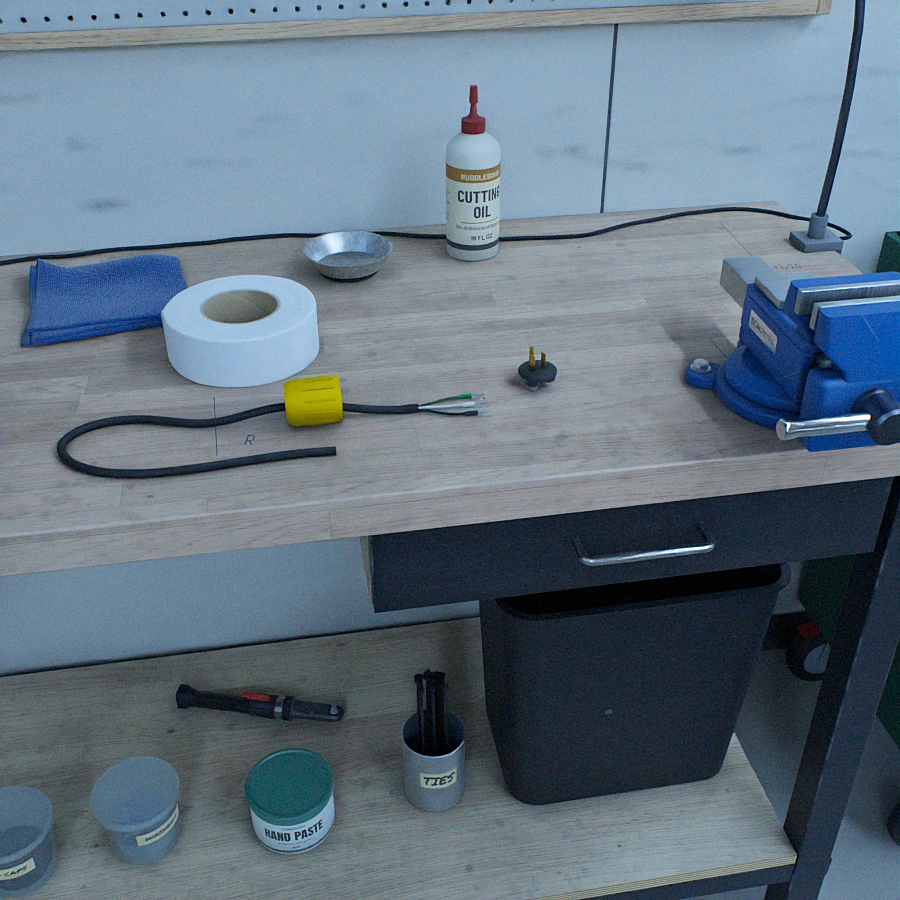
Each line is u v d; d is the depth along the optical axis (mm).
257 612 1755
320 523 923
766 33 1373
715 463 964
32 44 1202
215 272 1304
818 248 1345
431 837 1447
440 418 1021
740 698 1428
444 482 933
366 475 943
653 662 1344
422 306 1223
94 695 1665
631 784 1494
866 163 1500
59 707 1645
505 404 1042
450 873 1401
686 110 1411
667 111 1407
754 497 1056
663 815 1475
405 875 1399
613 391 1062
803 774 1382
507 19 1278
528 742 1402
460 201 1286
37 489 927
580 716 1383
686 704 1407
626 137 1417
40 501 913
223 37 1233
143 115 1294
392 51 1304
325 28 1247
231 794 1508
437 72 1327
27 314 1211
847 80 1254
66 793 1511
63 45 1208
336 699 1656
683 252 1348
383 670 1707
